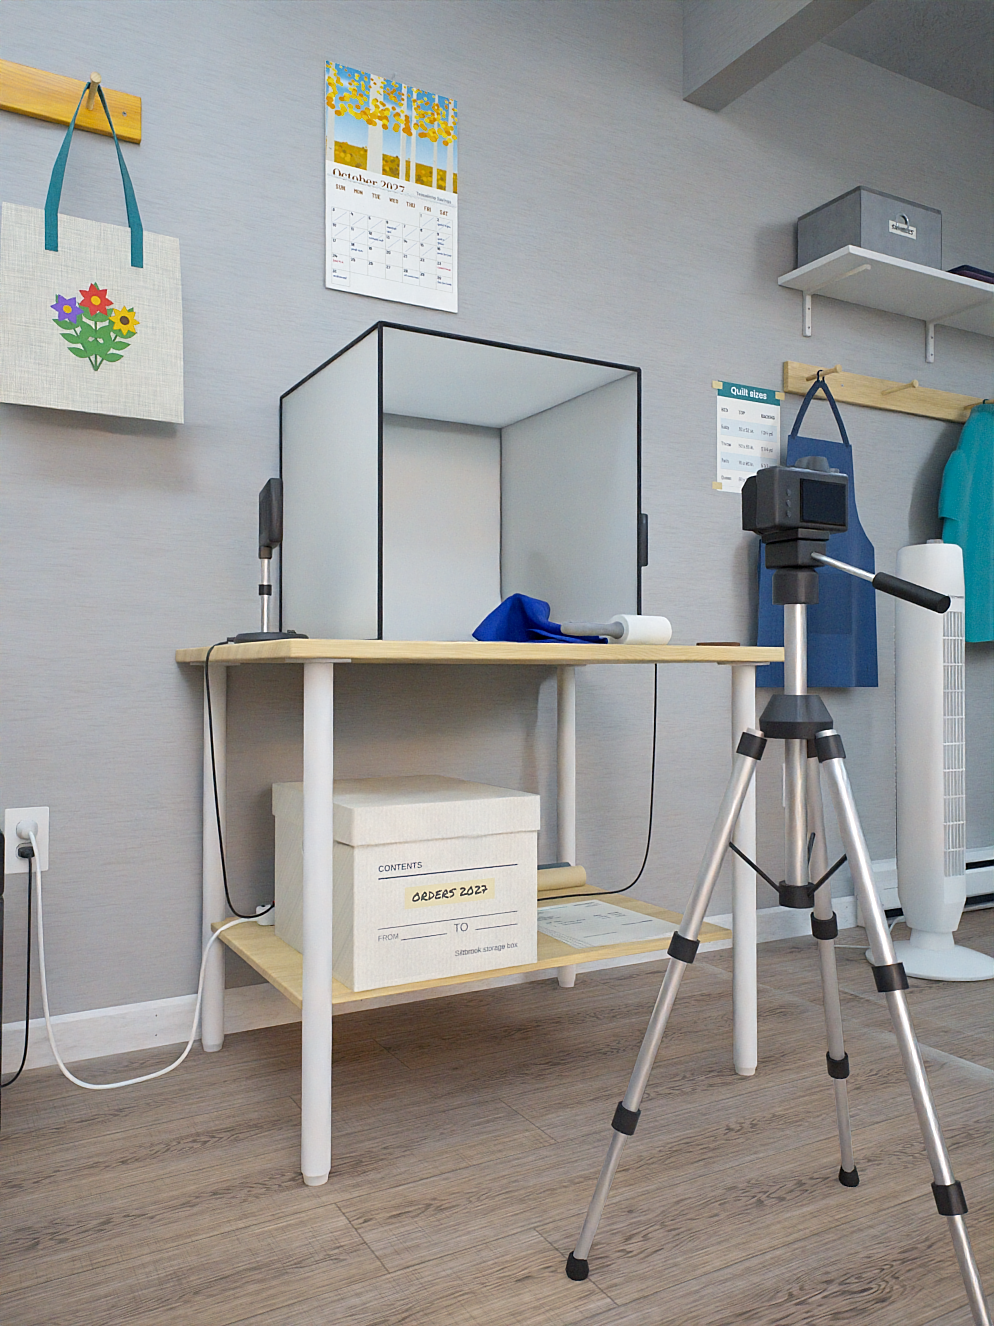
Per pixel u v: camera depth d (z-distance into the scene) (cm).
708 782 260.7
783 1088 174.0
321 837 141.4
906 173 298.9
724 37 245.5
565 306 241.0
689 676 258.1
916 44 283.7
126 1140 154.9
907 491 298.1
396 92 219.5
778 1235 128.9
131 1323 111.9
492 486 226.7
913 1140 155.1
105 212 191.4
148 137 195.4
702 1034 199.5
